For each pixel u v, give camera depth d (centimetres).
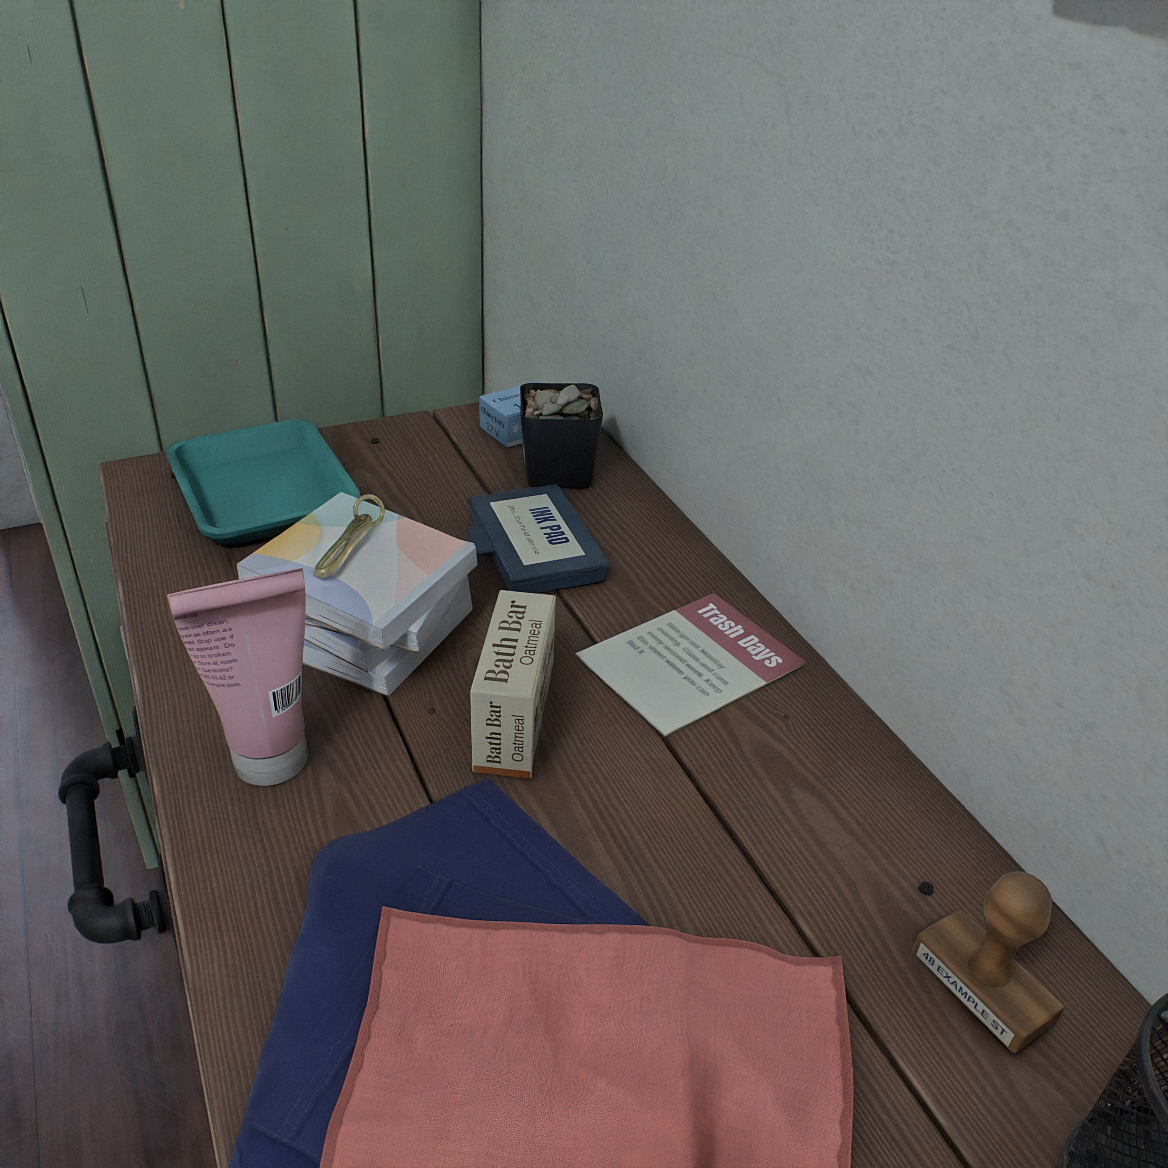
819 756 62.7
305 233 105.1
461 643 69.6
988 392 52.0
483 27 100.8
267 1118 42.4
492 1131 42.1
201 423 111.5
